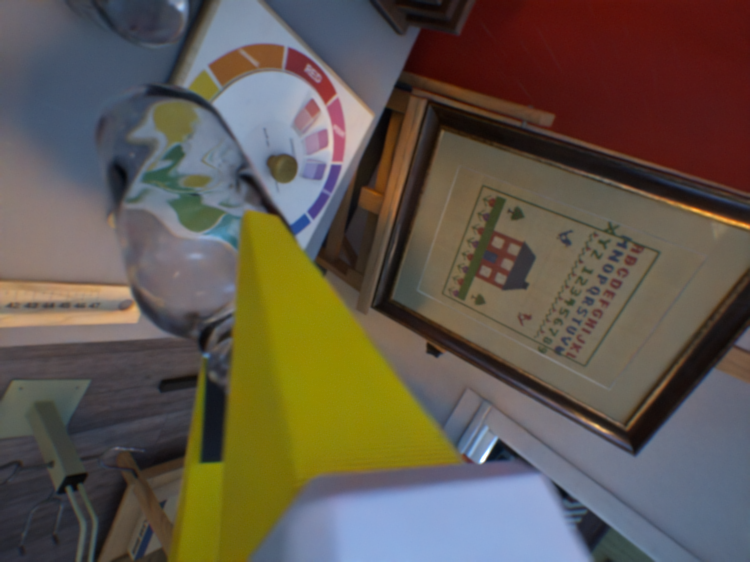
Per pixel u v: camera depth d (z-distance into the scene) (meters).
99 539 1.626
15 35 0.217
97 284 0.313
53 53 0.232
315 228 0.449
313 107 0.366
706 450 0.976
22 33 0.219
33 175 0.253
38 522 1.364
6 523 1.276
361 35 0.383
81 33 0.236
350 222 1.627
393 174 0.812
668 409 0.714
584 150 0.653
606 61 0.727
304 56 0.334
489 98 0.750
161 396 1.491
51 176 0.260
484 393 1.281
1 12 0.210
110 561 1.501
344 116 0.398
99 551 1.662
